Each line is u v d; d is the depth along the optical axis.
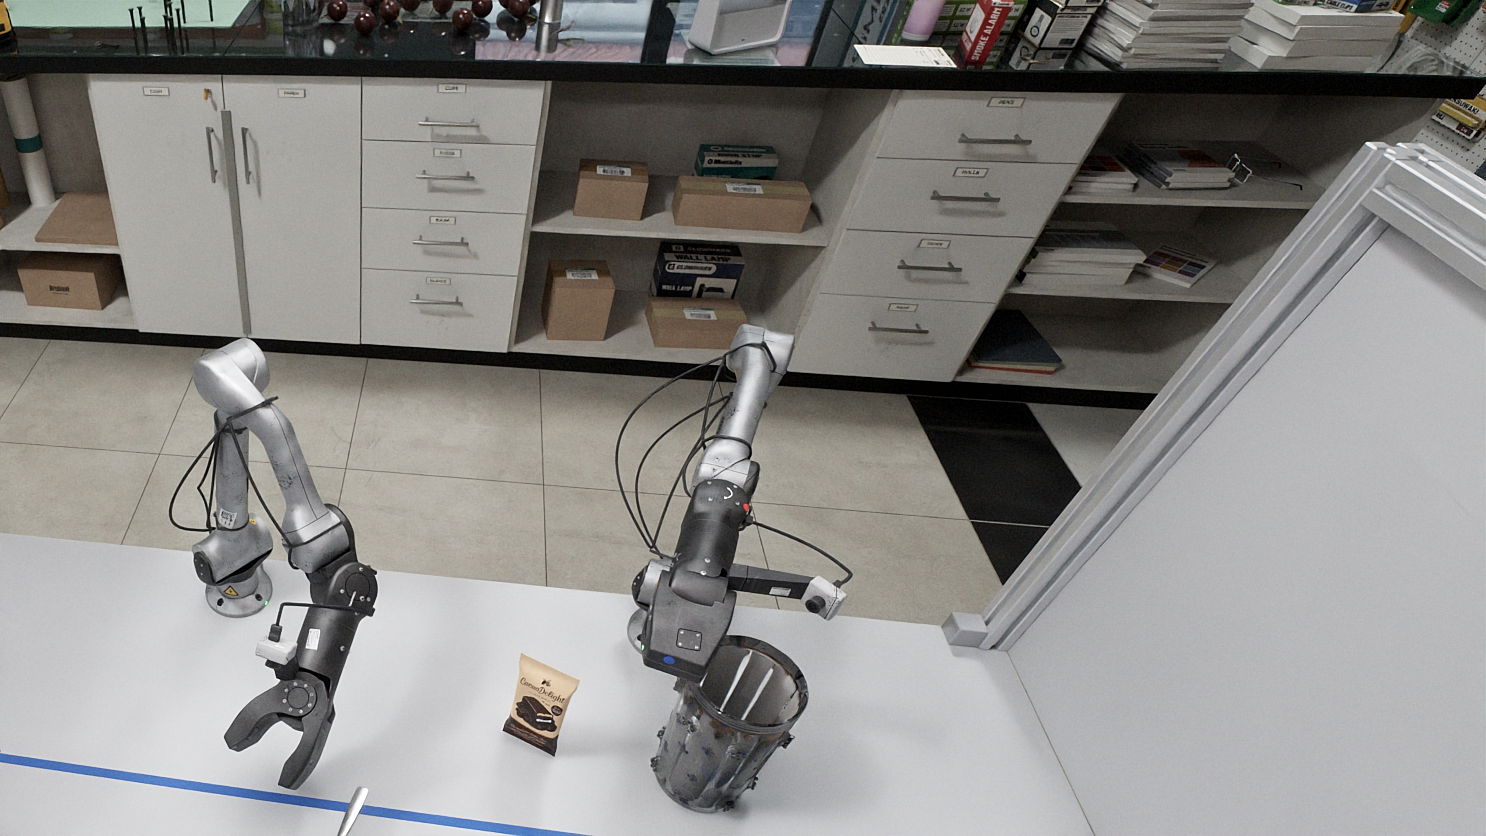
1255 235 2.542
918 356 2.754
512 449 2.793
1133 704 1.048
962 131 2.287
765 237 2.600
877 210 2.463
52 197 3.236
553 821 1.129
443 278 2.832
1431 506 0.758
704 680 1.106
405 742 1.218
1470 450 0.733
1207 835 0.937
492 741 1.214
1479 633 0.715
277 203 2.742
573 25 2.543
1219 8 2.042
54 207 3.224
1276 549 0.890
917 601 2.311
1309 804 0.836
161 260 2.951
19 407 3.044
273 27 2.629
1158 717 1.011
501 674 1.290
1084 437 2.739
